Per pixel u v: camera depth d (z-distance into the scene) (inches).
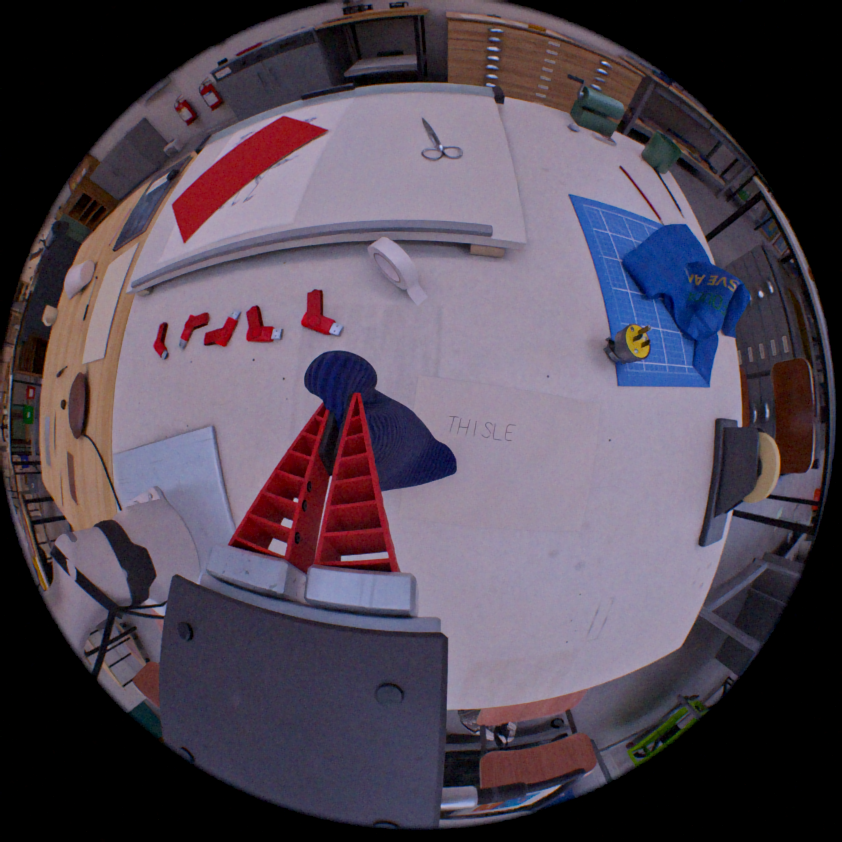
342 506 3.41
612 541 11.00
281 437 12.14
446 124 11.22
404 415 7.26
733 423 10.07
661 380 11.23
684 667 31.00
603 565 10.94
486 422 11.68
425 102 11.53
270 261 12.79
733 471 8.88
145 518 9.62
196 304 12.97
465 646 11.05
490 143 10.95
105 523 6.95
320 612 2.54
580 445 11.39
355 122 11.60
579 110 11.13
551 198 12.24
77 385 12.29
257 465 12.13
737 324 28.59
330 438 4.46
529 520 11.32
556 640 10.75
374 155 11.20
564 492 11.31
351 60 37.87
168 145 45.68
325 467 4.35
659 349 11.32
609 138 12.01
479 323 11.98
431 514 11.57
